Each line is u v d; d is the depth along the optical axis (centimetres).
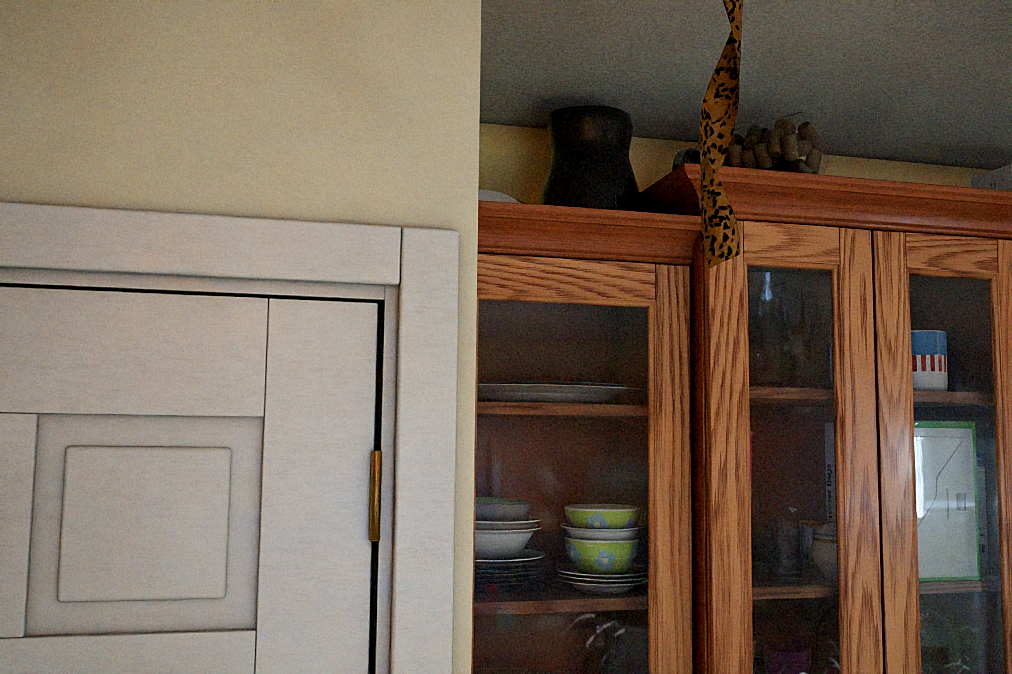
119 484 91.0
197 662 90.8
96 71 93.8
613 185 147.6
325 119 98.7
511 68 146.4
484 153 171.7
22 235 89.3
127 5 95.1
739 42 81.3
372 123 99.9
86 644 88.7
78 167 92.5
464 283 100.5
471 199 101.6
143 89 94.7
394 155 100.1
